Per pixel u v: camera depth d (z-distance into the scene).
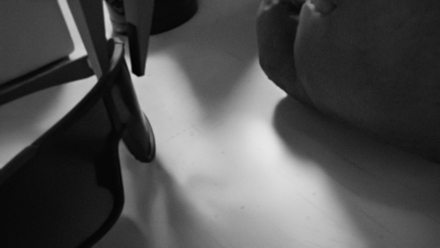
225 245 0.271
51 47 0.440
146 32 0.340
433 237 0.252
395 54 0.242
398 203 0.271
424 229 0.256
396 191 0.278
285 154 0.315
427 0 0.232
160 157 0.334
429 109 0.246
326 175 0.296
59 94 0.416
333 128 0.325
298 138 0.324
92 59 0.330
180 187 0.310
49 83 0.384
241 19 0.456
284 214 0.280
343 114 0.287
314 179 0.295
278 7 0.333
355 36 0.255
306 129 0.329
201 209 0.294
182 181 0.314
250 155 0.320
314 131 0.326
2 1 0.410
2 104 0.397
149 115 0.372
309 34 0.287
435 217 0.261
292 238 0.267
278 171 0.305
